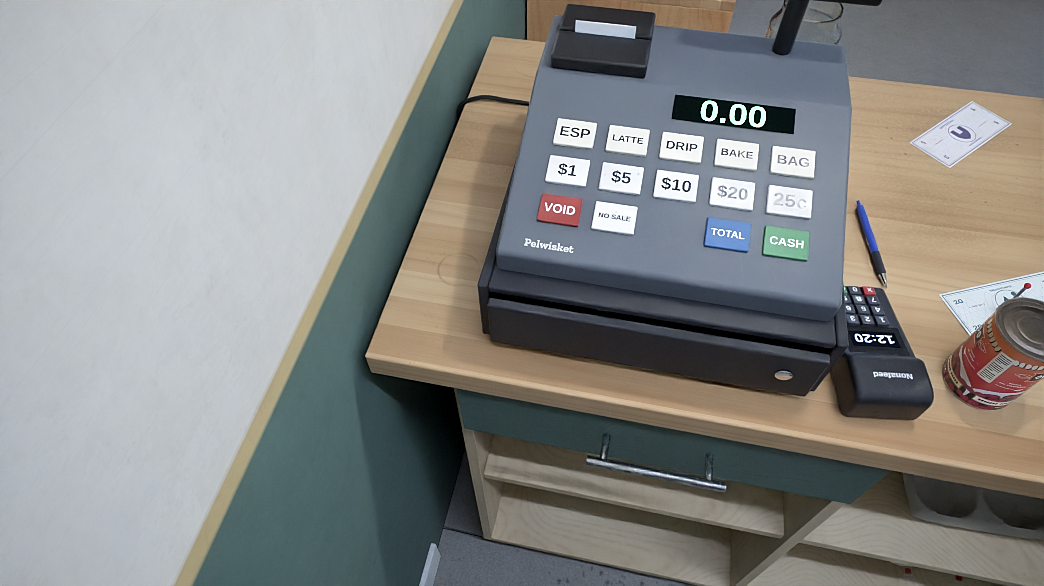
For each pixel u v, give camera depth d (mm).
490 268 718
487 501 1259
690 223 688
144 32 386
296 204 599
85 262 371
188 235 456
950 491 1102
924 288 821
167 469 476
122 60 373
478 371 764
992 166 940
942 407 728
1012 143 966
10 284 326
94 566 418
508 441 1173
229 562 586
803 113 719
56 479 376
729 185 694
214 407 522
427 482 1312
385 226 837
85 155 358
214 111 461
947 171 936
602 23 765
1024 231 870
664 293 691
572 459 1151
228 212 497
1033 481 681
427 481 1311
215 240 487
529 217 705
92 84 355
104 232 381
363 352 833
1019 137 973
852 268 840
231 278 516
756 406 733
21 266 331
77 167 355
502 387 767
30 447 354
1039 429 712
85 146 357
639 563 1392
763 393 742
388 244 859
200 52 437
